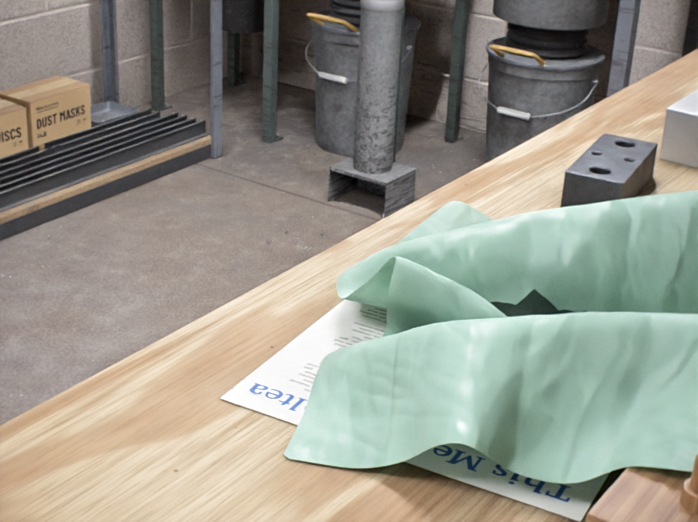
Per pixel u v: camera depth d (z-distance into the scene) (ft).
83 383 1.766
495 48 9.889
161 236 9.427
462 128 12.188
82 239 9.315
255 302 2.029
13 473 1.553
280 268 8.978
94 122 11.016
